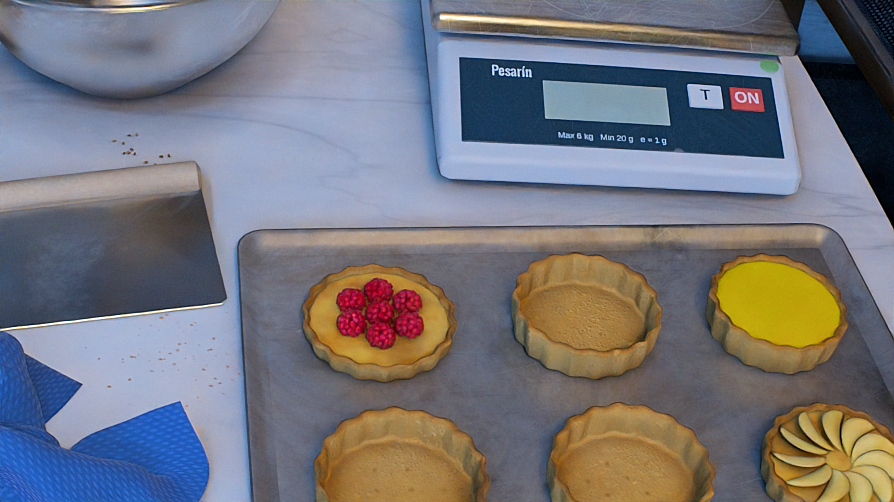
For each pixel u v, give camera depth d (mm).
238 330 805
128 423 714
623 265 842
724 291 837
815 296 841
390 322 798
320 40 1053
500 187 933
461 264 864
